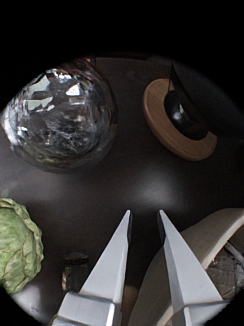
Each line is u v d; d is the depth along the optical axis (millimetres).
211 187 233
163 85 186
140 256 186
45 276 146
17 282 81
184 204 210
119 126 178
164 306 59
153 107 178
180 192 208
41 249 118
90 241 165
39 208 147
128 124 182
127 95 182
